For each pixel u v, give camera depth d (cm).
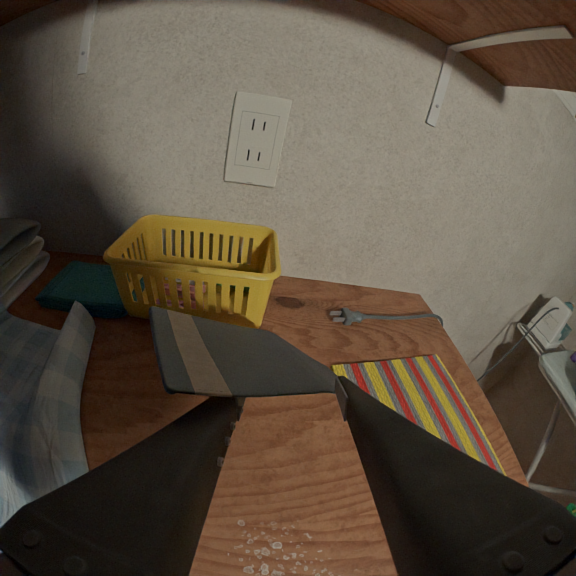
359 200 33.8
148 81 20.9
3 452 8.4
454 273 43.6
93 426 15.4
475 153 28.9
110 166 26.7
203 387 8.3
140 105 22.6
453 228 37.3
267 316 32.0
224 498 14.3
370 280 43.0
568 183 30.3
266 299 26.2
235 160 28.5
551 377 36.9
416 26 17.6
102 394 18.0
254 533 12.5
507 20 8.4
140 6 13.9
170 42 18.2
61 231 30.9
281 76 22.9
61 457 10.6
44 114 19.2
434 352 32.4
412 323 37.2
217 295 32.7
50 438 10.8
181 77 21.4
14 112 16.8
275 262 25.7
